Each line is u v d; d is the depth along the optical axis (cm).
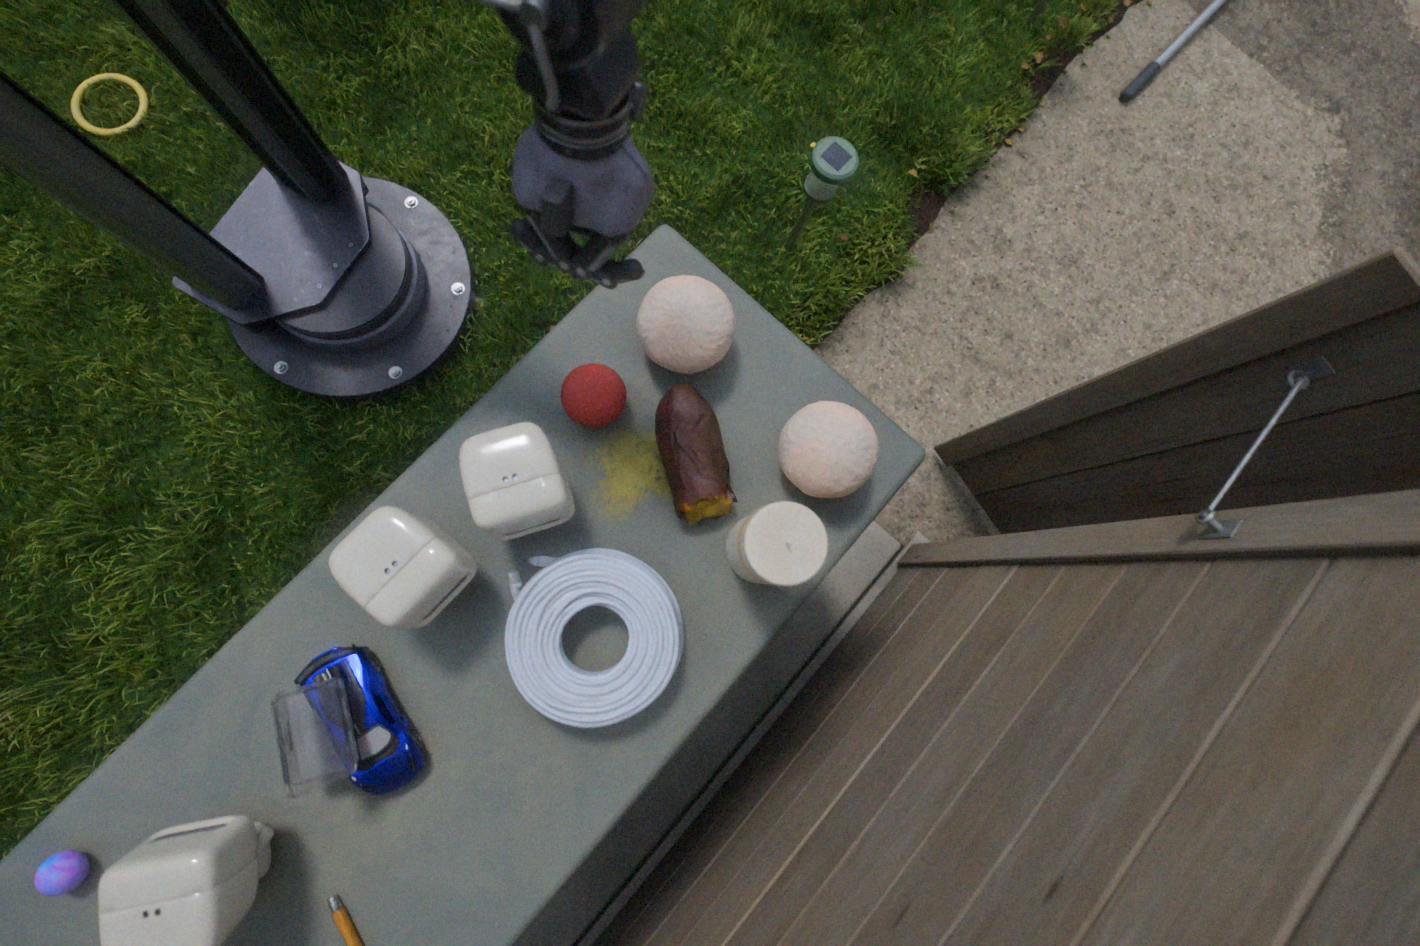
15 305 142.7
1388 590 50.6
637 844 138.2
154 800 67.5
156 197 105.4
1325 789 43.8
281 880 67.6
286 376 141.8
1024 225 170.9
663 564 76.5
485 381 148.4
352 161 154.1
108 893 54.9
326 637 71.5
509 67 163.1
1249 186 180.0
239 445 143.2
